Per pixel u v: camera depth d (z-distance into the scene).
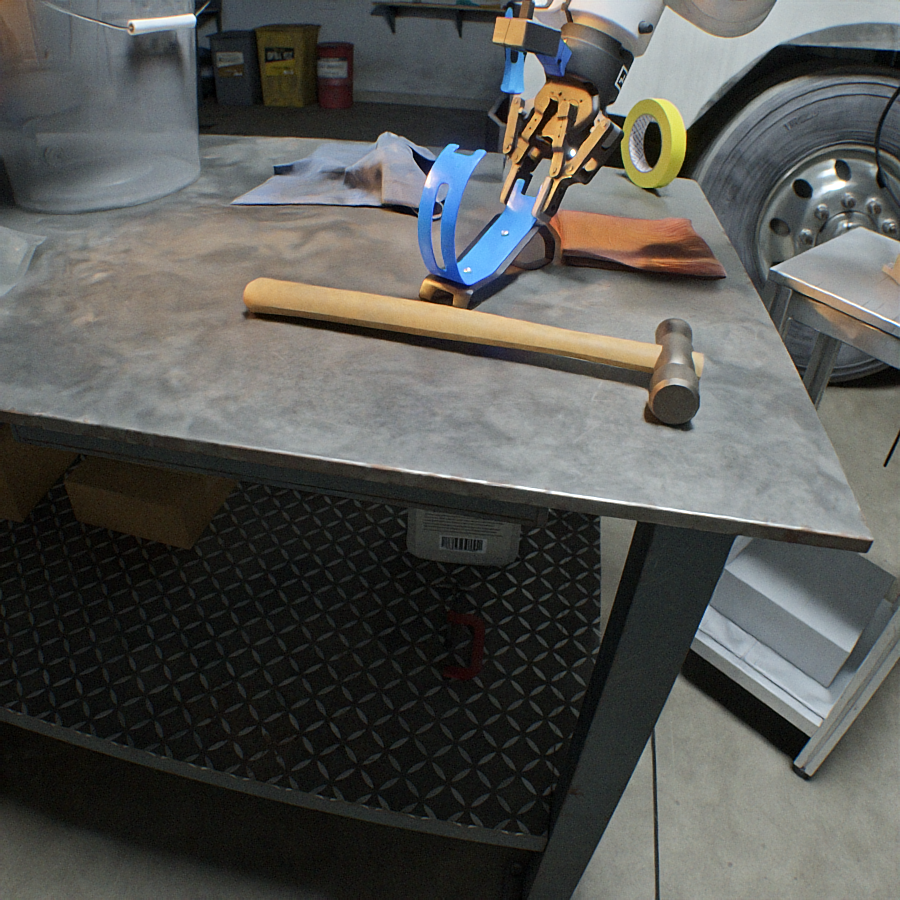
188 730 0.849
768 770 1.161
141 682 0.898
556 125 0.601
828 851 1.034
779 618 1.160
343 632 0.999
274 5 5.695
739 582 1.202
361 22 5.703
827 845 1.043
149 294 0.571
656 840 1.061
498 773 0.837
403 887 0.982
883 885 0.982
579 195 0.875
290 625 1.001
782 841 1.052
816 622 1.120
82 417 0.422
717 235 0.793
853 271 0.906
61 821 1.000
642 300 0.615
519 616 1.044
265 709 0.886
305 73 5.642
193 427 0.420
